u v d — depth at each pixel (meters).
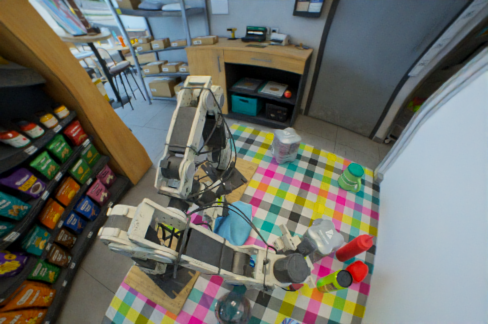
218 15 1.305
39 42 0.611
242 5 1.188
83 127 1.048
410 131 0.538
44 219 0.918
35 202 0.834
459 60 1.313
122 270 1.344
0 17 0.565
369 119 1.803
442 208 0.343
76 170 1.072
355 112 1.826
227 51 1.319
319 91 1.813
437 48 1.030
